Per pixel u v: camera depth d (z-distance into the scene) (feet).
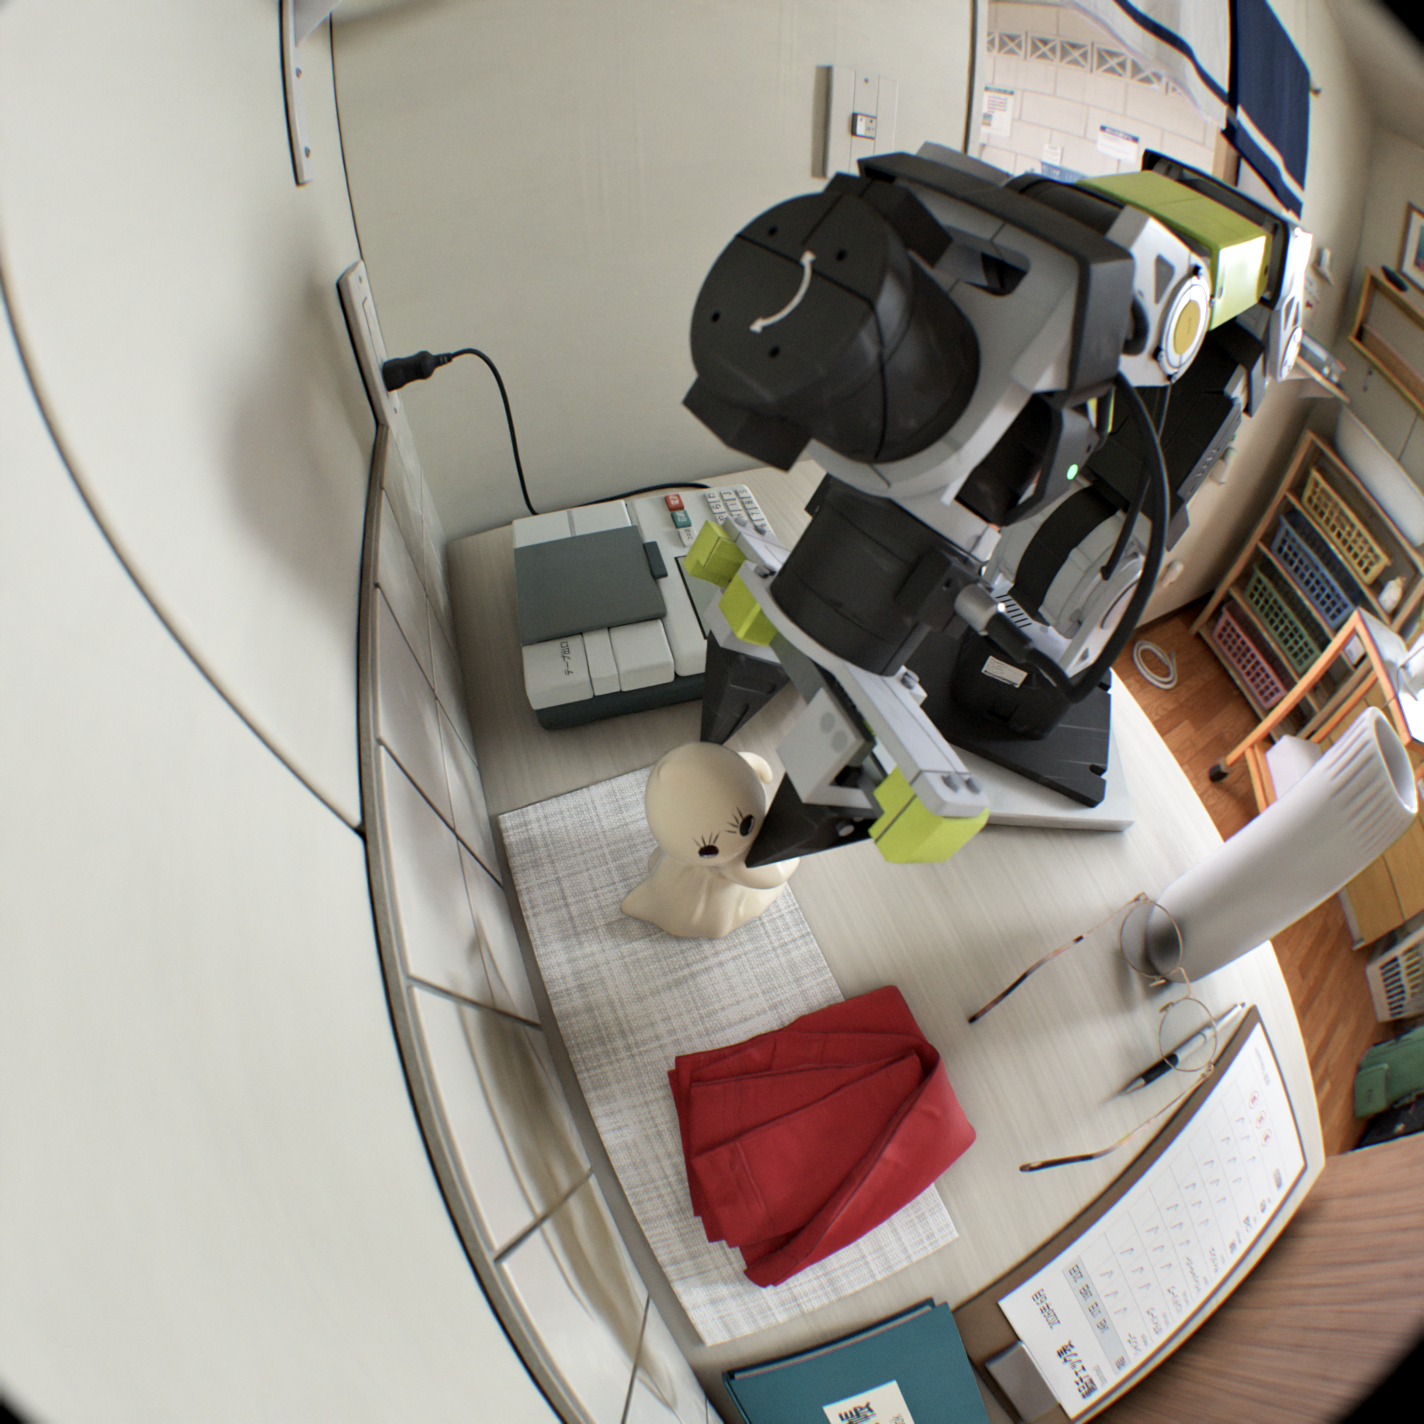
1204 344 0.552
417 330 1.215
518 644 1.386
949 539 0.507
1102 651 0.397
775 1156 0.707
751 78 0.878
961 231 0.365
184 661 0.283
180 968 0.194
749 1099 0.775
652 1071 0.838
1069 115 3.640
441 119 0.777
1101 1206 0.565
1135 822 1.070
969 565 0.531
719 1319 0.546
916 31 0.726
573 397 1.552
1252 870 0.629
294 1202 0.172
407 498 1.106
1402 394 1.359
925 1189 0.652
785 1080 0.784
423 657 0.936
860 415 0.368
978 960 0.932
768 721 1.253
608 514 1.416
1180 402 0.618
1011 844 1.066
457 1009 0.526
